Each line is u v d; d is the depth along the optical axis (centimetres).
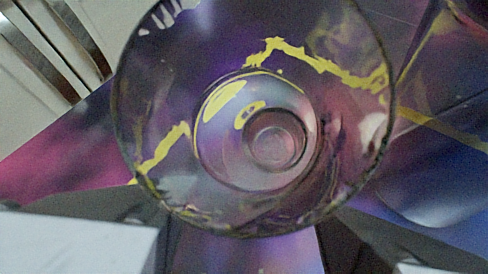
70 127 35.0
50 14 38.0
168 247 8.6
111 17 44.7
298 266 24.9
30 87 40.3
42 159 33.1
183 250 26.6
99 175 31.3
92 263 5.6
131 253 5.9
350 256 8.8
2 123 40.4
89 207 7.7
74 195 8.5
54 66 37.7
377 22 38.3
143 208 8.6
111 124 34.6
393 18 38.4
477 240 24.7
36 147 34.0
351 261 8.7
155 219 7.5
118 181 30.7
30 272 5.3
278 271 24.9
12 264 5.4
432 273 6.6
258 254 25.7
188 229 27.4
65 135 34.5
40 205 7.5
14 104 40.4
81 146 33.5
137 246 6.0
